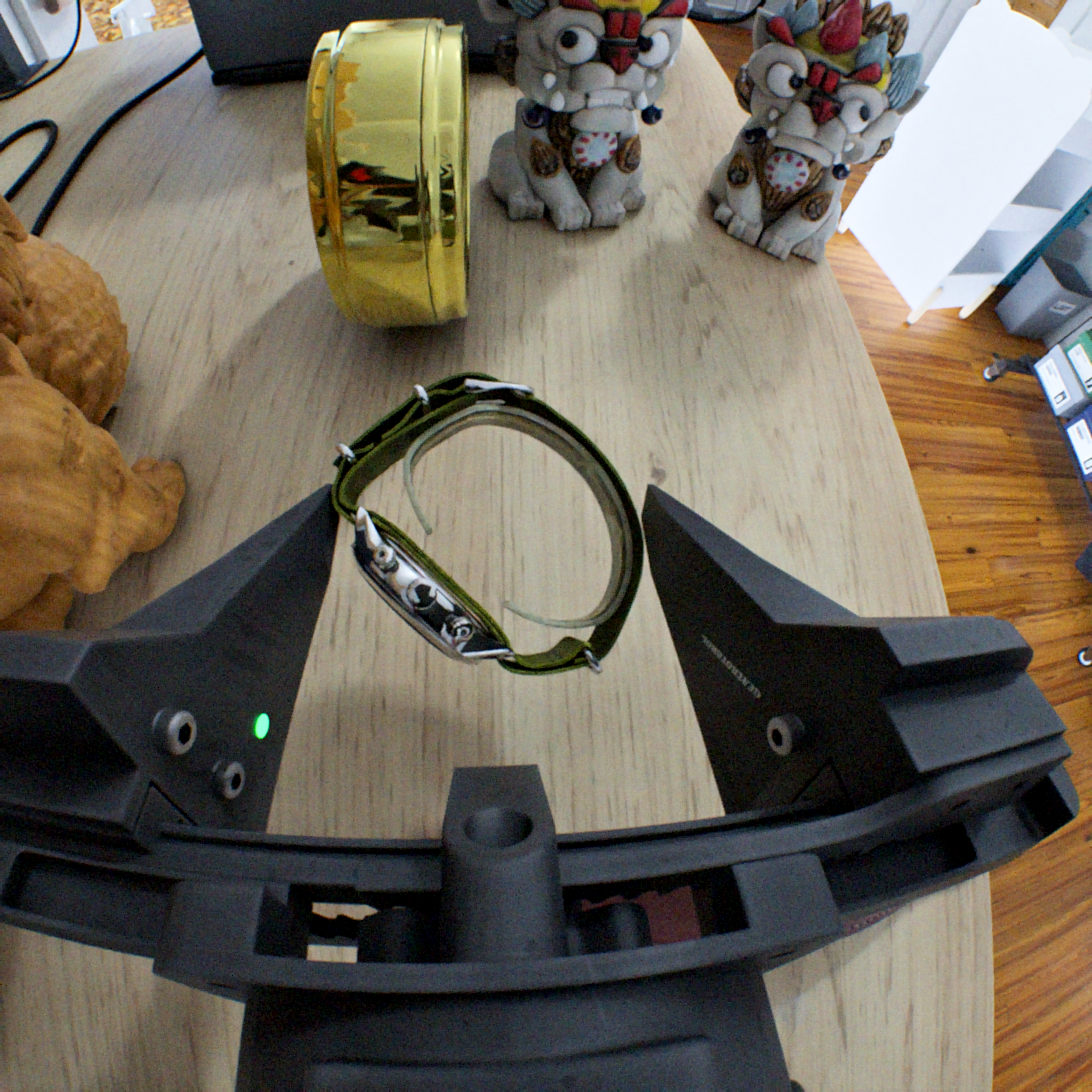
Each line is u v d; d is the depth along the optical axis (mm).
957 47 959
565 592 193
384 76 121
